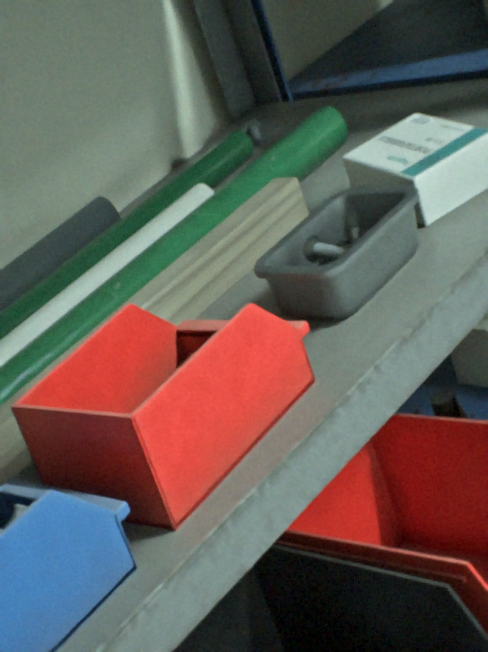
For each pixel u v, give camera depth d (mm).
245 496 659
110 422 648
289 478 679
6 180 1089
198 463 667
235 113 1223
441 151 854
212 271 877
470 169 848
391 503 1144
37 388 714
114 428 648
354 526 1110
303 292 784
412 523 1138
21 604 595
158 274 907
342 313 775
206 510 662
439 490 1094
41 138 1111
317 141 1007
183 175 1058
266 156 987
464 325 772
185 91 1216
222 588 650
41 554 602
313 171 1021
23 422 703
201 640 995
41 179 1113
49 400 720
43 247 1022
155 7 1187
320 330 782
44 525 602
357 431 713
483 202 843
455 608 879
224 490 672
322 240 838
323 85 1205
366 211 840
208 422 671
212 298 878
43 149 1113
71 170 1133
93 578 623
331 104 1147
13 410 704
